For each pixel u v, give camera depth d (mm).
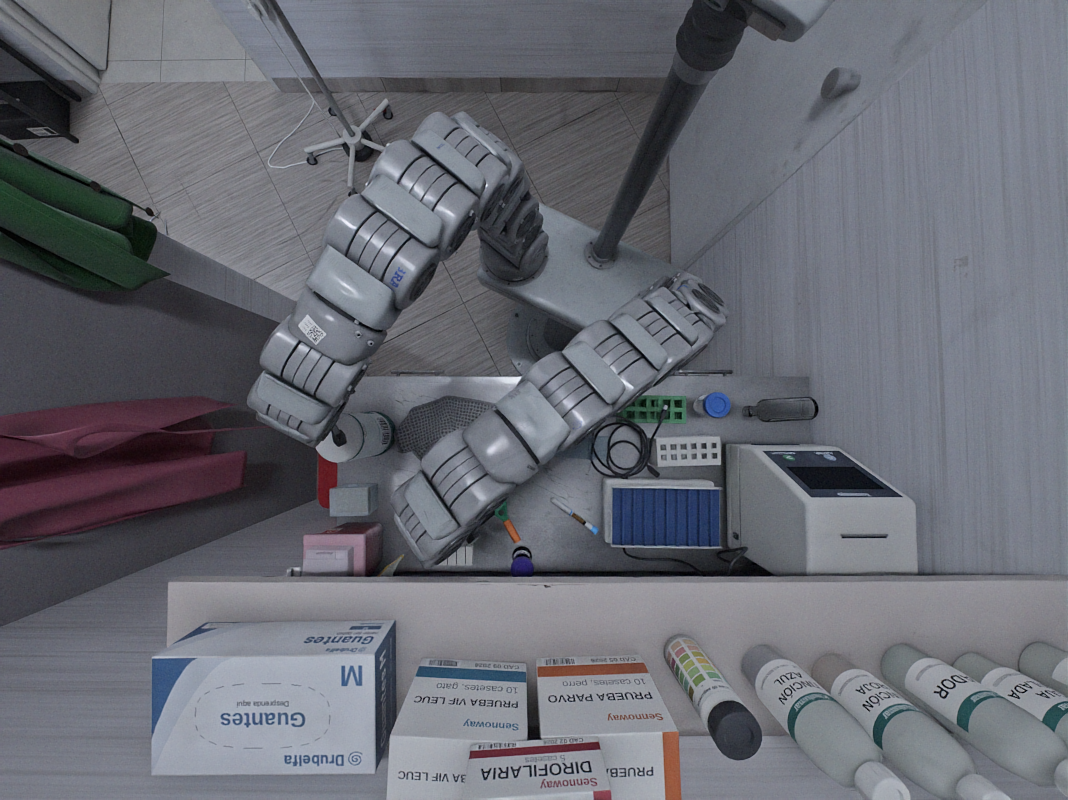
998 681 402
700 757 414
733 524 855
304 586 446
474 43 1620
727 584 446
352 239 348
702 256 1464
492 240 822
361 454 756
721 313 568
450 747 333
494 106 1856
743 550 692
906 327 685
